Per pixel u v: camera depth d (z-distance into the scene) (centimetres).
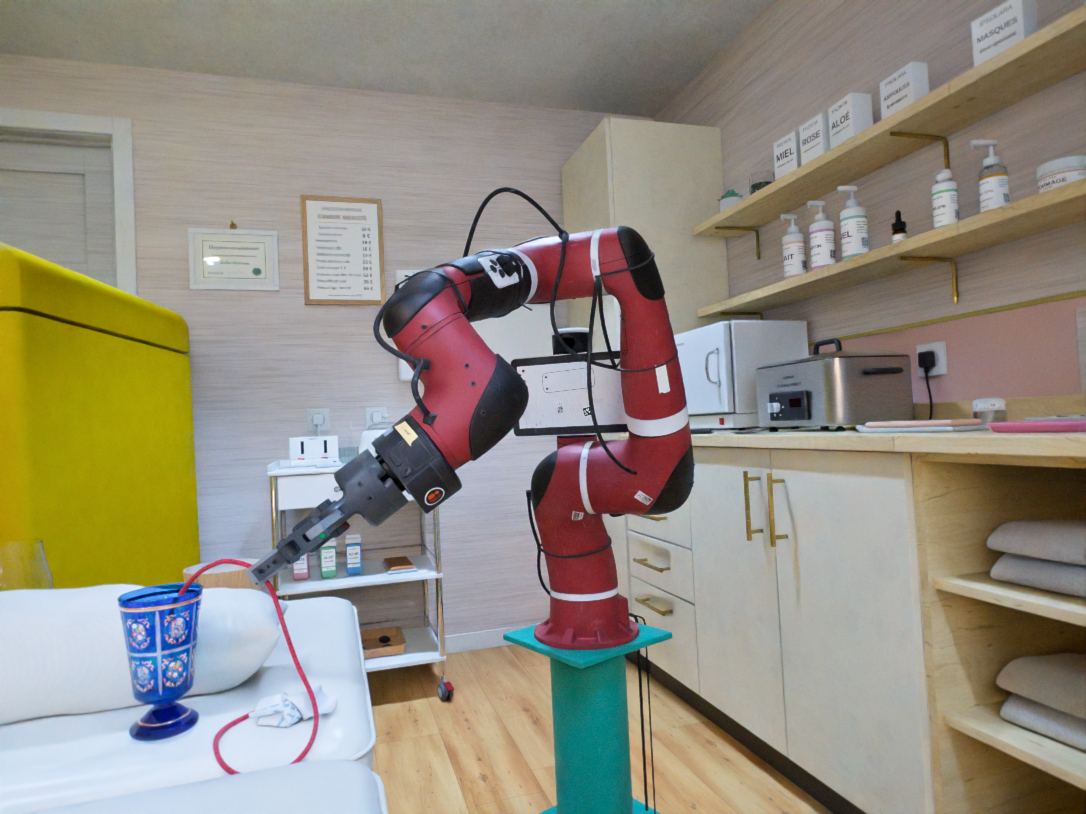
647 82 283.8
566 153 303.6
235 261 260.9
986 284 161.2
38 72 245.3
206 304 258.1
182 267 256.2
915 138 170.0
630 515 241.5
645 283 105.3
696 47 258.9
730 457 179.9
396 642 250.4
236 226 261.3
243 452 259.7
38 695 71.8
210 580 92.1
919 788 125.2
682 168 259.1
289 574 244.7
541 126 300.7
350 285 272.7
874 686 134.7
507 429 77.0
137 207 252.7
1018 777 128.0
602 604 131.6
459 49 252.6
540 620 291.1
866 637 136.2
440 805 166.8
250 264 262.4
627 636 130.8
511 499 289.6
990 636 127.5
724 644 186.0
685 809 160.2
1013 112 153.6
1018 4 139.2
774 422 184.4
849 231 183.9
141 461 172.8
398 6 225.5
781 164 209.5
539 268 104.9
